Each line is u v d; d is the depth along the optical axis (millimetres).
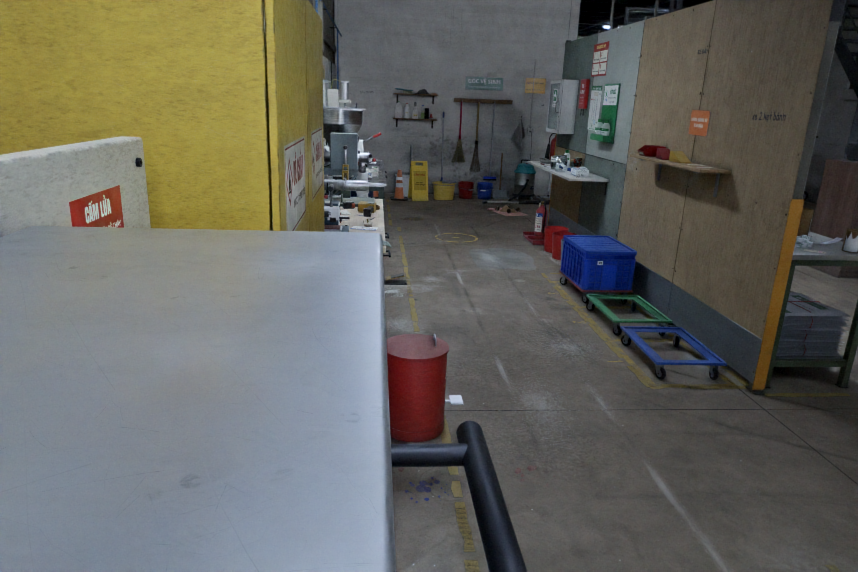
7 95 907
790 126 3279
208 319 320
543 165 6892
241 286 376
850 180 6045
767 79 3476
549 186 10676
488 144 10497
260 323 317
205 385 248
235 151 955
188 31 901
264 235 513
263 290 370
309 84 1394
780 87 3364
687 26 4380
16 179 536
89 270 397
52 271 391
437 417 2950
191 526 168
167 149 947
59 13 882
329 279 398
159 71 914
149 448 203
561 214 7284
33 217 563
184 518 171
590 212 6305
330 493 184
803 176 3228
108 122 929
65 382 246
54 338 288
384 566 156
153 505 175
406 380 2840
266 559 157
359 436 215
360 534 167
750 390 3598
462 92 10216
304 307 343
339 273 412
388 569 156
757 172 3557
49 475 187
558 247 6416
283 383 252
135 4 886
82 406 228
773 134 3418
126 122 931
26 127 922
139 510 173
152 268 406
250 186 973
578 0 9942
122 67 908
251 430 216
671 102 4604
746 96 3672
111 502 176
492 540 212
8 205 524
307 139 1367
